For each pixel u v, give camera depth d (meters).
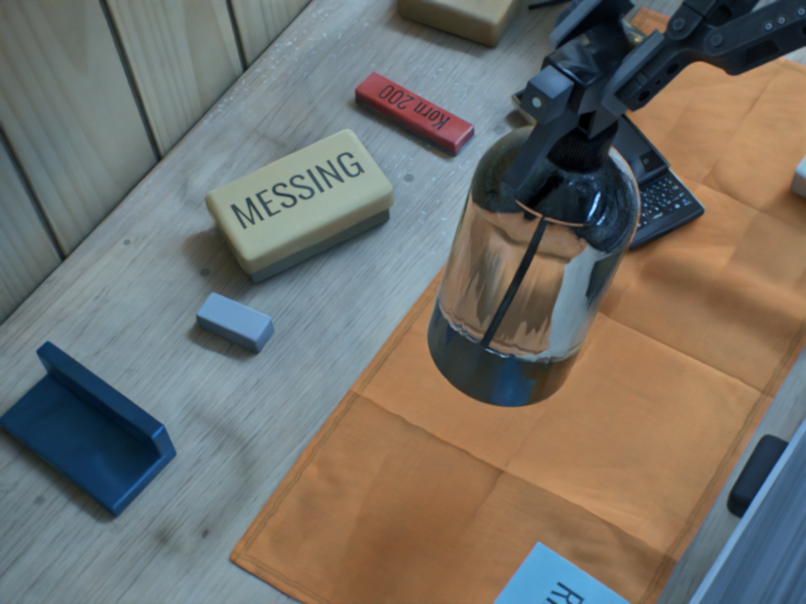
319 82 1.043
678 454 0.833
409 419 0.861
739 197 0.943
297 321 0.914
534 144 0.580
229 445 0.863
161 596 0.808
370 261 0.939
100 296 0.940
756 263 0.910
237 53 1.042
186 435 0.870
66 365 0.861
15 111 0.855
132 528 0.835
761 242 0.920
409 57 1.051
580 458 0.836
